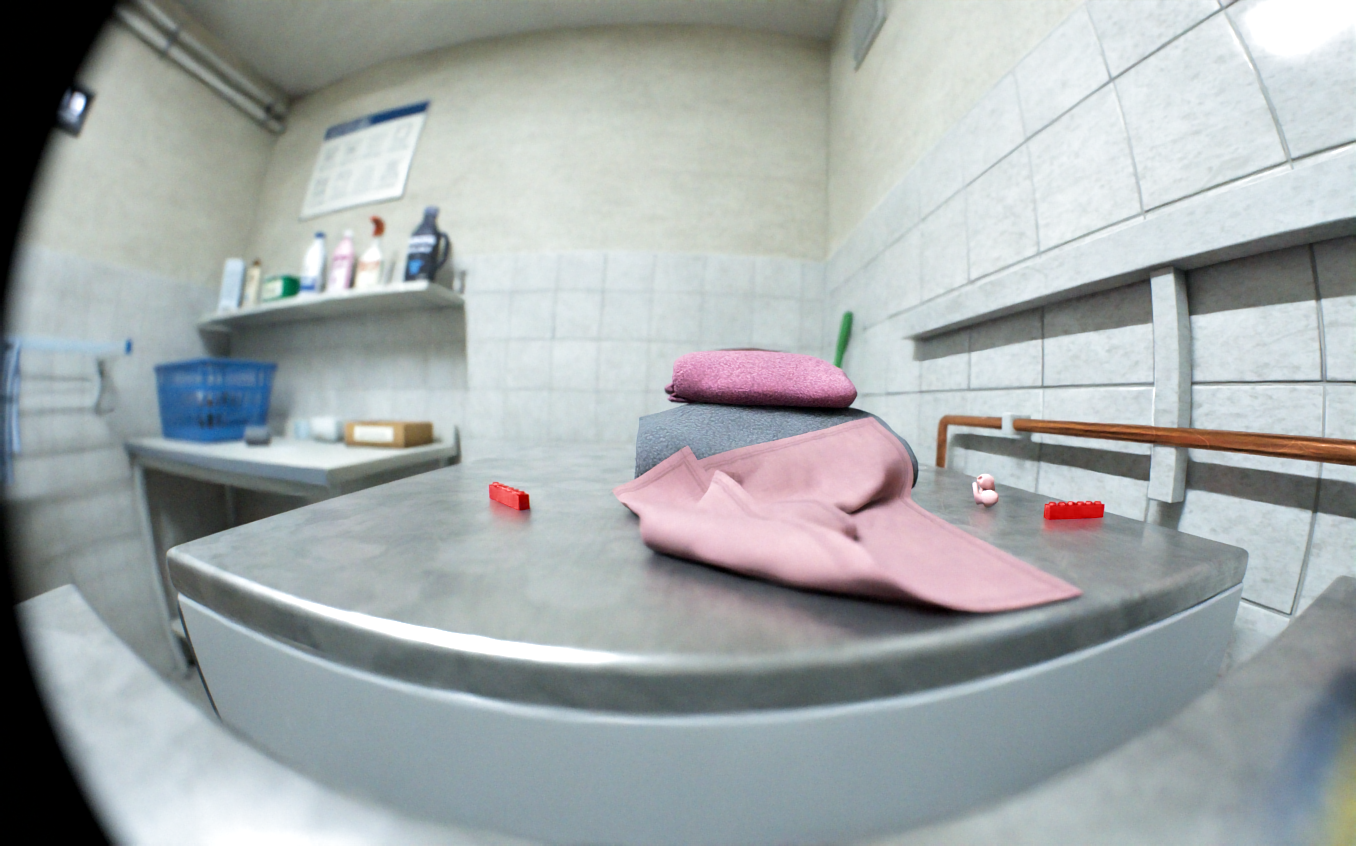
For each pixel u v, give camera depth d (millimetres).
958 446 626
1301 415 170
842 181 1219
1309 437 150
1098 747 149
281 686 79
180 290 561
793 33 1330
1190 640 158
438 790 95
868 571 144
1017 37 412
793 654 119
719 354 378
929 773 129
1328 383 149
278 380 1001
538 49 1147
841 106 1216
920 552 209
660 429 311
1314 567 149
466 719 98
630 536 221
